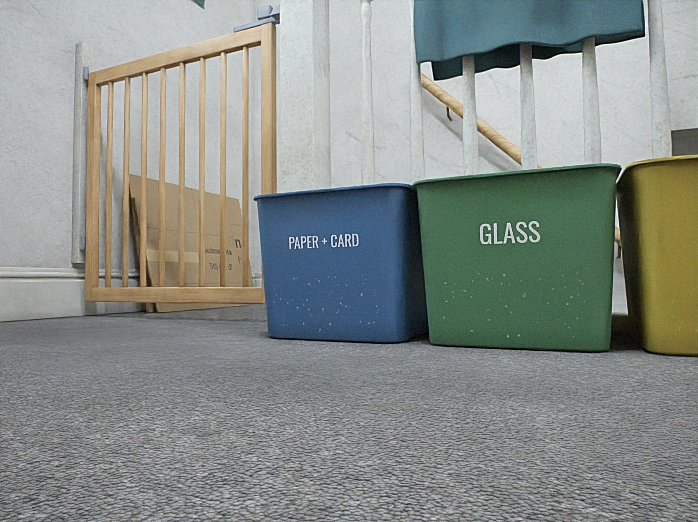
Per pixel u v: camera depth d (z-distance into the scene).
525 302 0.682
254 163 2.352
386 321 0.769
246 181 1.232
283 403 0.406
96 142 1.464
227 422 0.352
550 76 1.817
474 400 0.408
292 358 0.641
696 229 0.596
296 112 1.131
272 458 0.279
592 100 0.906
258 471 0.260
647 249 0.627
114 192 1.619
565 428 0.327
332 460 0.275
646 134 1.683
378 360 0.618
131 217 1.681
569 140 1.785
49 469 0.262
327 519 0.206
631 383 0.461
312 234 0.816
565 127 1.792
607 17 0.878
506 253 0.691
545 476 0.248
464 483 0.241
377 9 2.112
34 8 1.373
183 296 1.297
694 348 0.600
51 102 1.419
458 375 0.515
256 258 2.332
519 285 0.685
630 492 0.226
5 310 1.271
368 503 0.221
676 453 0.275
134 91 1.703
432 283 0.739
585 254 0.649
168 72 1.853
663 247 0.612
